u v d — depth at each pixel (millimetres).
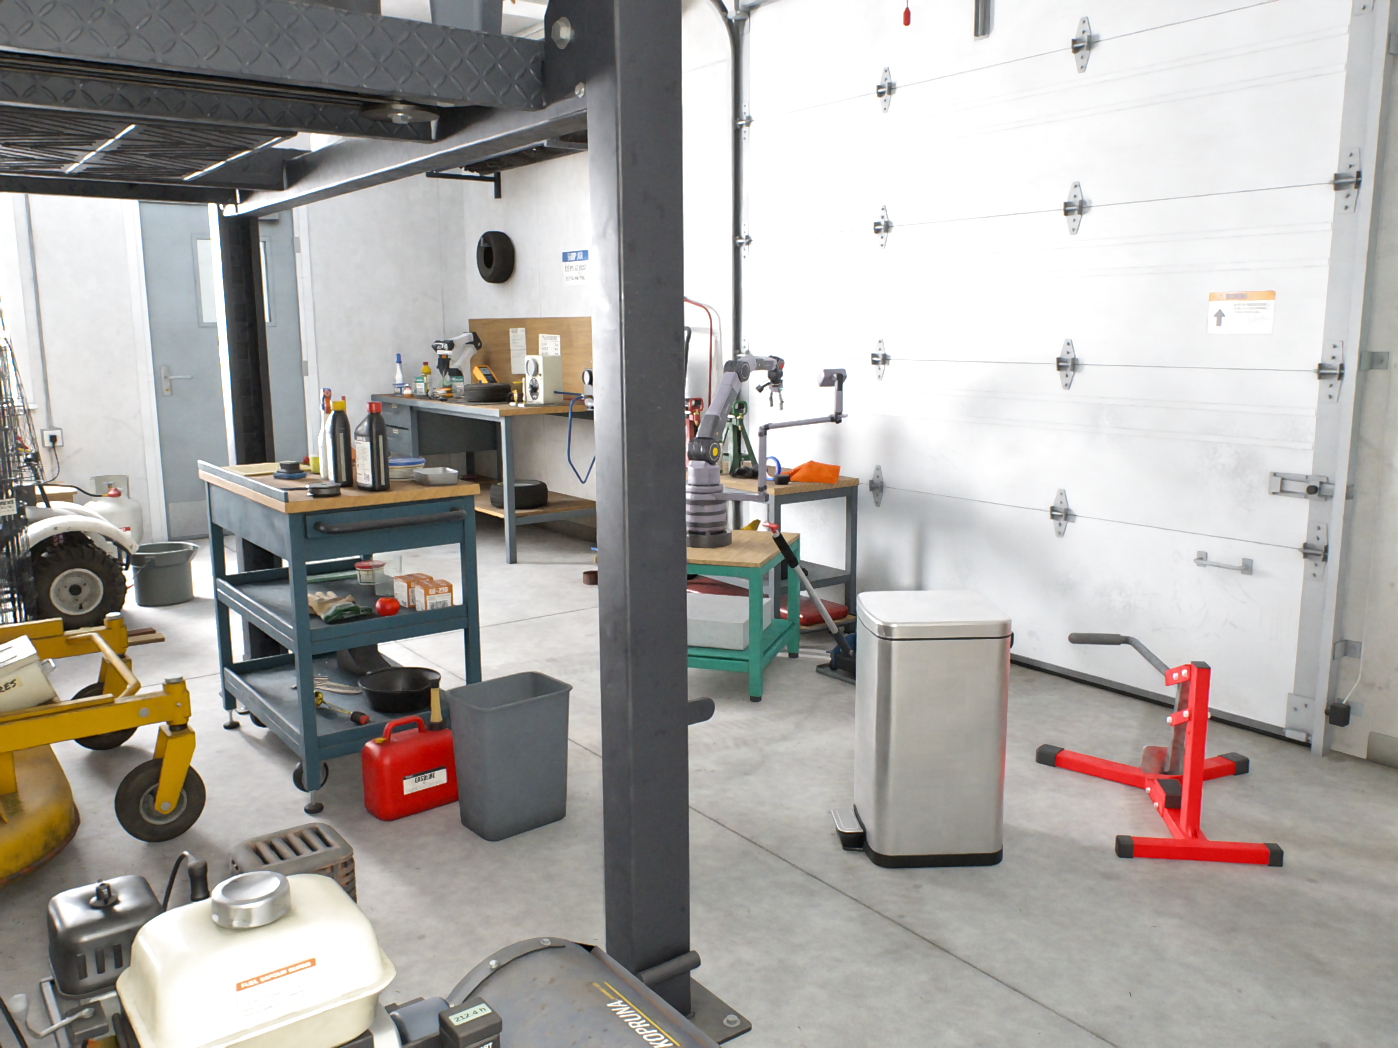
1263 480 3505
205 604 5404
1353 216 3215
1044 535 4181
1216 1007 2176
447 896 2620
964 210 4311
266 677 3691
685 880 2091
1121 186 3780
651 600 1961
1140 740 3565
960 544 4507
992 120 4167
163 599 5364
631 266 1848
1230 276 3518
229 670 3651
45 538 5165
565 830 2958
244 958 1142
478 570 6112
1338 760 3391
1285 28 3311
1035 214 4060
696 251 5763
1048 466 4133
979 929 2462
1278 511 3479
